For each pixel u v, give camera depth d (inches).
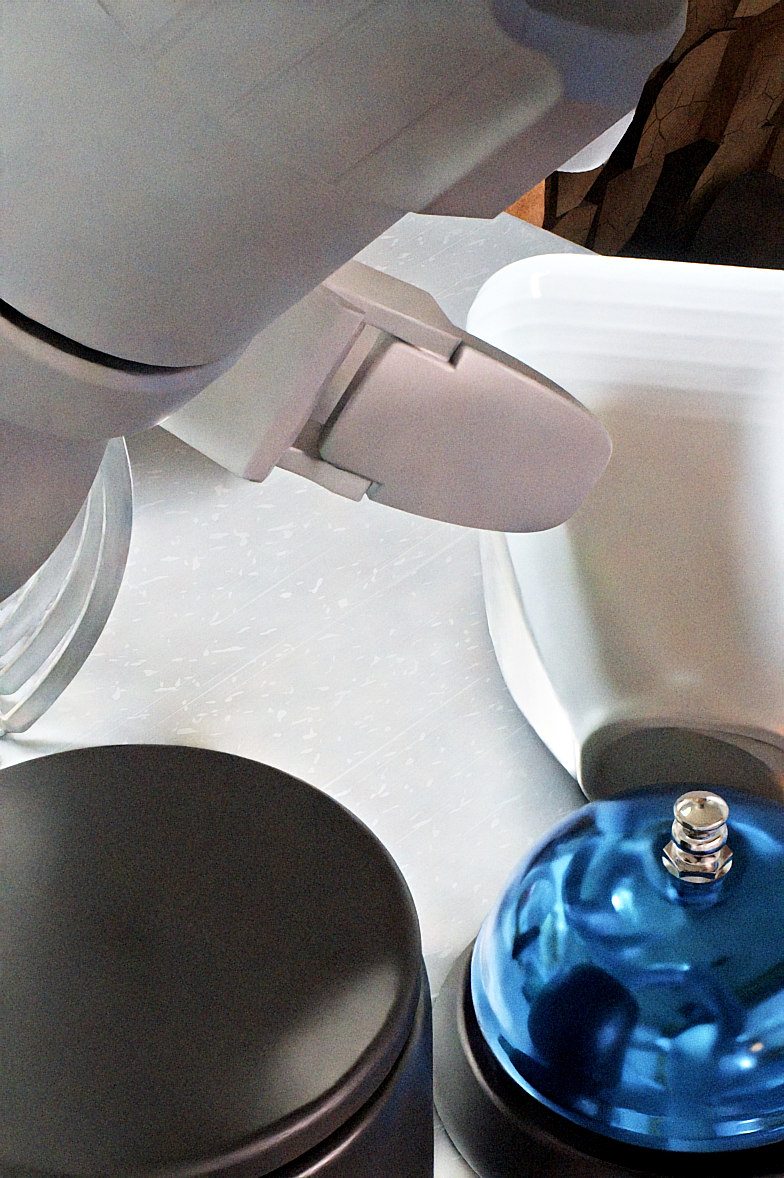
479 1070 17.06
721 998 15.83
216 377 9.72
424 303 13.64
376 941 13.74
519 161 8.33
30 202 8.54
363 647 21.04
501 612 18.62
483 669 20.73
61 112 8.30
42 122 8.34
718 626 17.10
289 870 14.17
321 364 13.02
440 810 19.64
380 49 7.71
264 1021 13.41
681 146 85.50
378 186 8.32
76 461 10.30
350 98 7.89
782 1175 16.24
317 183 8.48
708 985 15.85
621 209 85.44
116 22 7.84
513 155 8.26
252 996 13.54
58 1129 13.02
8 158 8.45
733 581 17.05
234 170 8.38
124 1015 13.52
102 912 14.06
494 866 19.17
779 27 84.37
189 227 8.57
